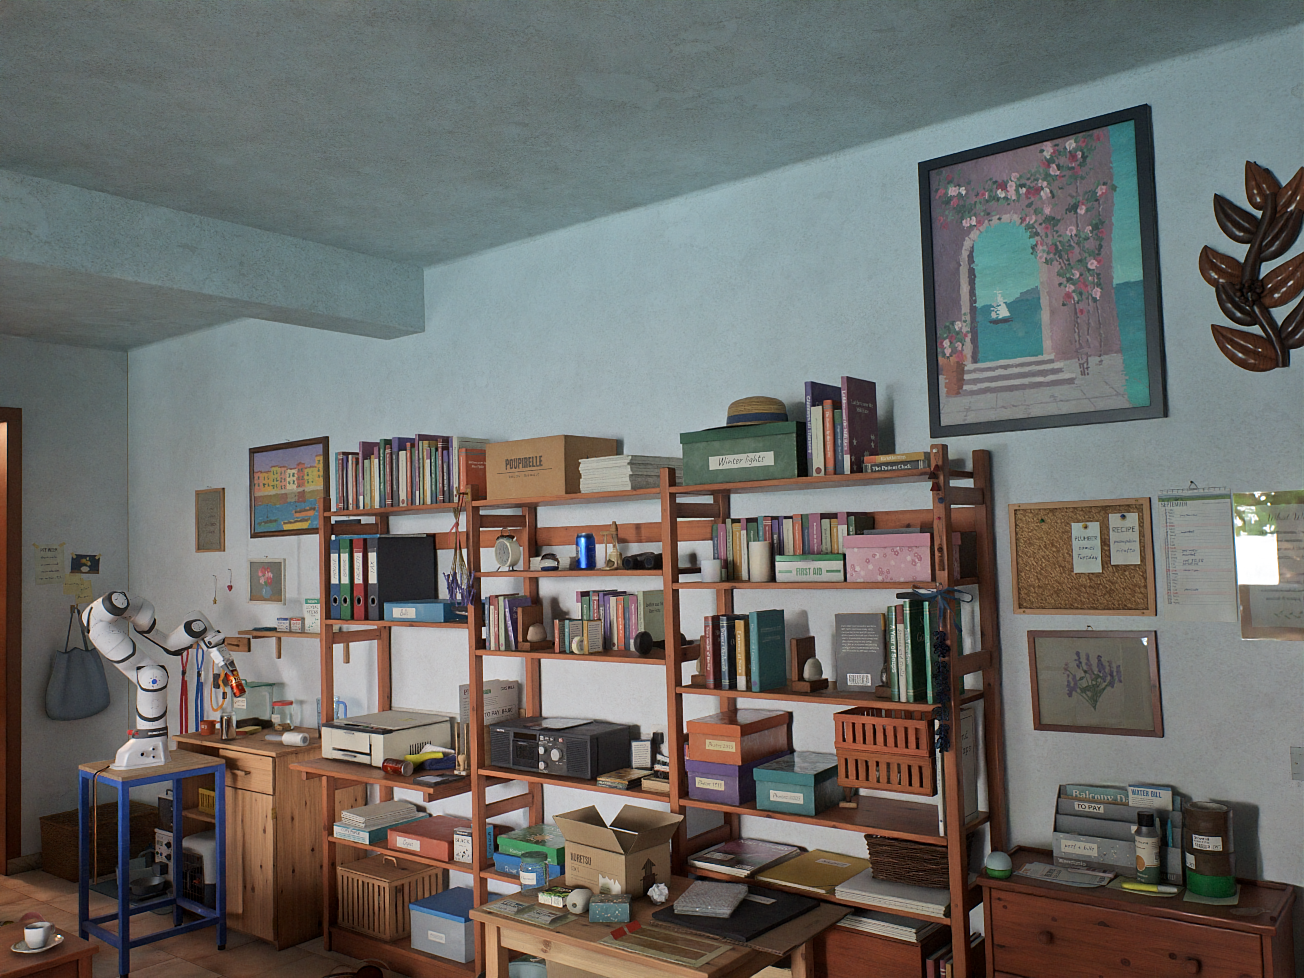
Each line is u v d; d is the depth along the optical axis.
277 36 2.479
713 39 2.558
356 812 4.270
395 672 4.570
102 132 3.001
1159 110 2.758
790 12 2.439
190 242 3.714
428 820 4.196
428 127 3.035
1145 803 2.683
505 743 3.733
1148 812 2.596
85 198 3.443
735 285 3.550
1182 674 2.692
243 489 5.322
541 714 4.041
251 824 4.385
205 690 5.491
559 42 2.550
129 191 3.485
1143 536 2.748
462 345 4.362
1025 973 2.622
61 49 2.510
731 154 3.316
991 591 2.948
